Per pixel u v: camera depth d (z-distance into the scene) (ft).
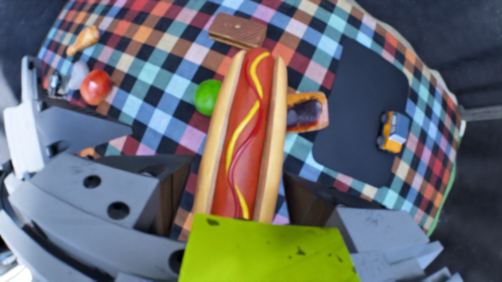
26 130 0.204
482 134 0.912
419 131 1.208
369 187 1.205
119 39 1.134
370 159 1.193
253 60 0.414
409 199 1.220
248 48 1.129
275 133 0.363
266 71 0.412
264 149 0.383
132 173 0.172
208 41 1.155
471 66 0.754
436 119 1.212
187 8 1.142
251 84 0.388
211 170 0.338
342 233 0.171
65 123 0.256
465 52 0.675
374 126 1.188
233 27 1.047
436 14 0.692
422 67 1.197
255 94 0.386
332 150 1.184
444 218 1.148
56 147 0.259
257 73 0.401
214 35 1.096
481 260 0.451
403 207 1.220
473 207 0.819
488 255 0.394
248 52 0.432
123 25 1.131
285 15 1.161
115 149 1.157
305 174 1.190
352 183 1.200
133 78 1.148
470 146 1.050
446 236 1.030
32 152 0.216
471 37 0.520
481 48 0.481
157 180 0.174
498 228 0.398
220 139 0.361
